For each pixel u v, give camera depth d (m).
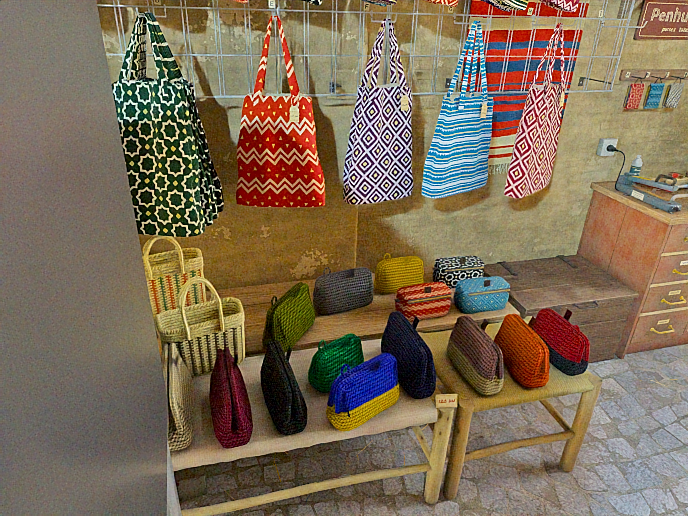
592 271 2.540
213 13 1.660
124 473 0.580
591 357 2.488
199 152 1.697
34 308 0.344
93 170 0.607
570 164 2.569
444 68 2.166
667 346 2.673
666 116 2.584
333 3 1.856
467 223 2.566
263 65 1.653
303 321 1.891
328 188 2.197
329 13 1.867
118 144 0.850
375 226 2.432
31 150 0.377
